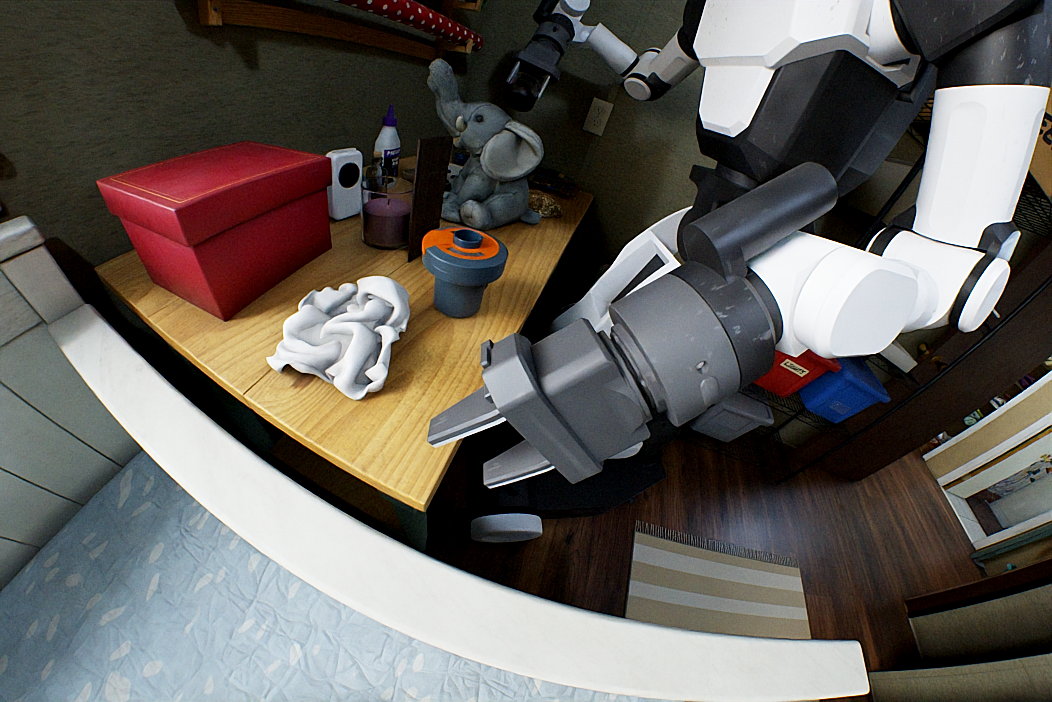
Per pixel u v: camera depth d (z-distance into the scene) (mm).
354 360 236
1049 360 1091
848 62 186
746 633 708
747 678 145
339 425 217
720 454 1308
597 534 899
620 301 175
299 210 289
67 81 110
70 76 111
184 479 139
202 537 240
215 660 163
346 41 411
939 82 129
